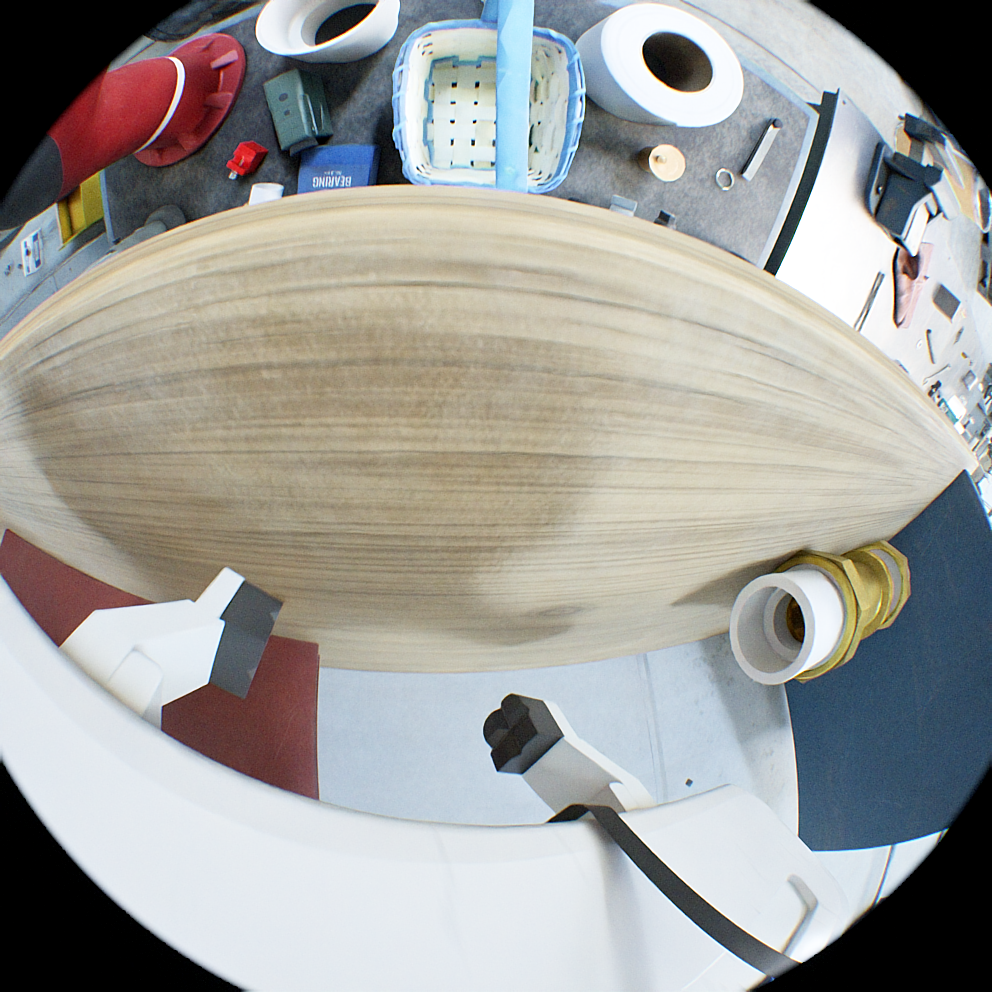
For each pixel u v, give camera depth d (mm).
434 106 225
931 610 99
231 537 62
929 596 105
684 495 61
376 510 57
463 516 60
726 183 293
